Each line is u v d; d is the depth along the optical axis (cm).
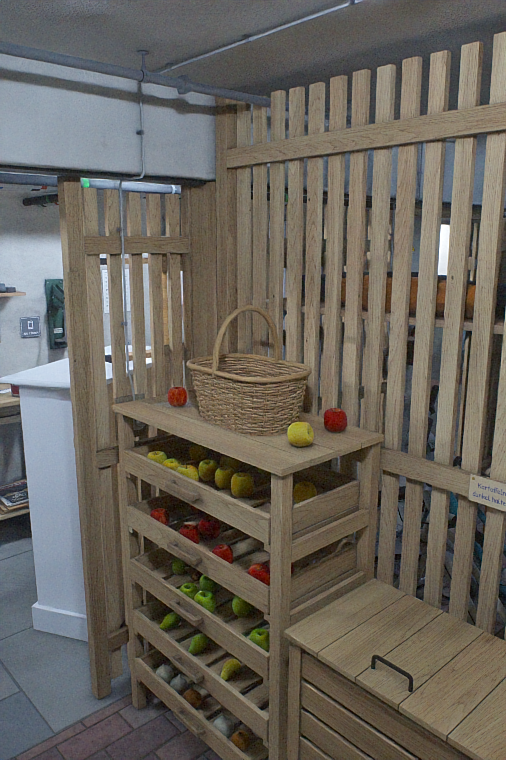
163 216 445.5
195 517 216.6
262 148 194.8
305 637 148.4
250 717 174.1
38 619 277.0
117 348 218.9
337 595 173.9
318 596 169.7
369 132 164.1
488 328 150.1
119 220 211.1
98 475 223.5
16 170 176.1
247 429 173.2
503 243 395.7
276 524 153.4
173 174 203.0
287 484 151.1
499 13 135.2
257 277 209.4
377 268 172.0
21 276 382.8
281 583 156.0
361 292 179.4
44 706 231.9
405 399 700.1
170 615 219.6
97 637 230.2
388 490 180.7
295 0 129.6
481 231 147.7
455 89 202.4
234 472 190.7
